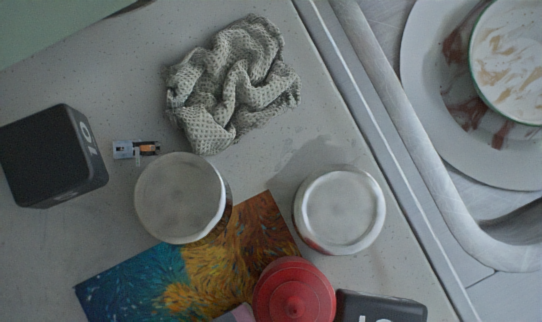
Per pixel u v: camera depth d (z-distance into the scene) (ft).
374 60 2.579
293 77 2.517
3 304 2.527
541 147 3.065
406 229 2.533
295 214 2.279
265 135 2.554
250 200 2.536
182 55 2.572
